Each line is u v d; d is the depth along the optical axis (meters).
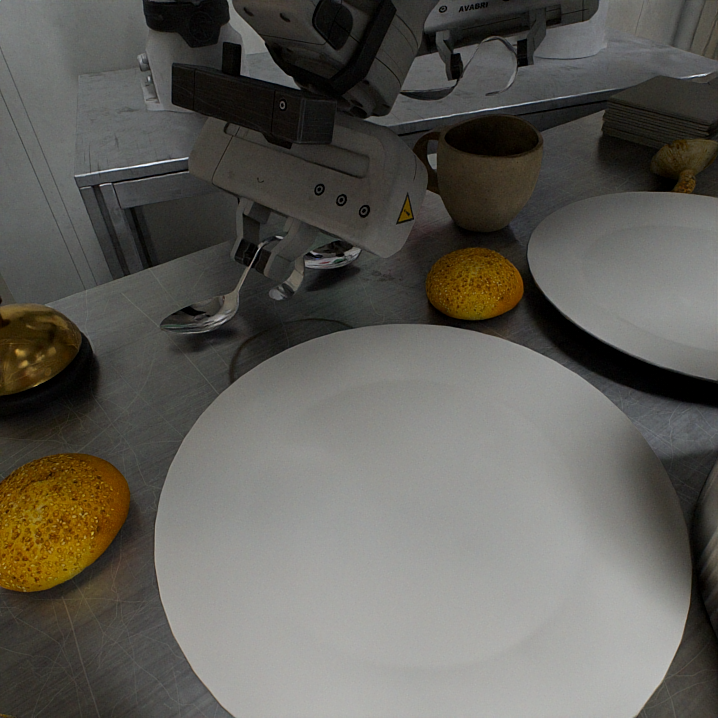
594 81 0.907
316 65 0.382
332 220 0.374
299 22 0.330
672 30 2.575
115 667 0.250
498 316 0.430
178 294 0.465
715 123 0.614
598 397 0.342
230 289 0.468
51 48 1.270
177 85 0.375
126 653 0.254
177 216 1.660
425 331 0.395
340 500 0.305
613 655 0.236
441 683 0.235
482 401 0.357
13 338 0.355
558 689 0.228
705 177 0.598
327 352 0.384
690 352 0.381
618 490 0.299
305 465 0.323
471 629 0.253
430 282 0.431
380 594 0.266
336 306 0.446
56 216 1.465
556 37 0.993
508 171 0.464
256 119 0.338
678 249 0.484
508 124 0.516
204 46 0.808
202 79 0.358
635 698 0.221
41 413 0.368
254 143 0.419
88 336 0.427
